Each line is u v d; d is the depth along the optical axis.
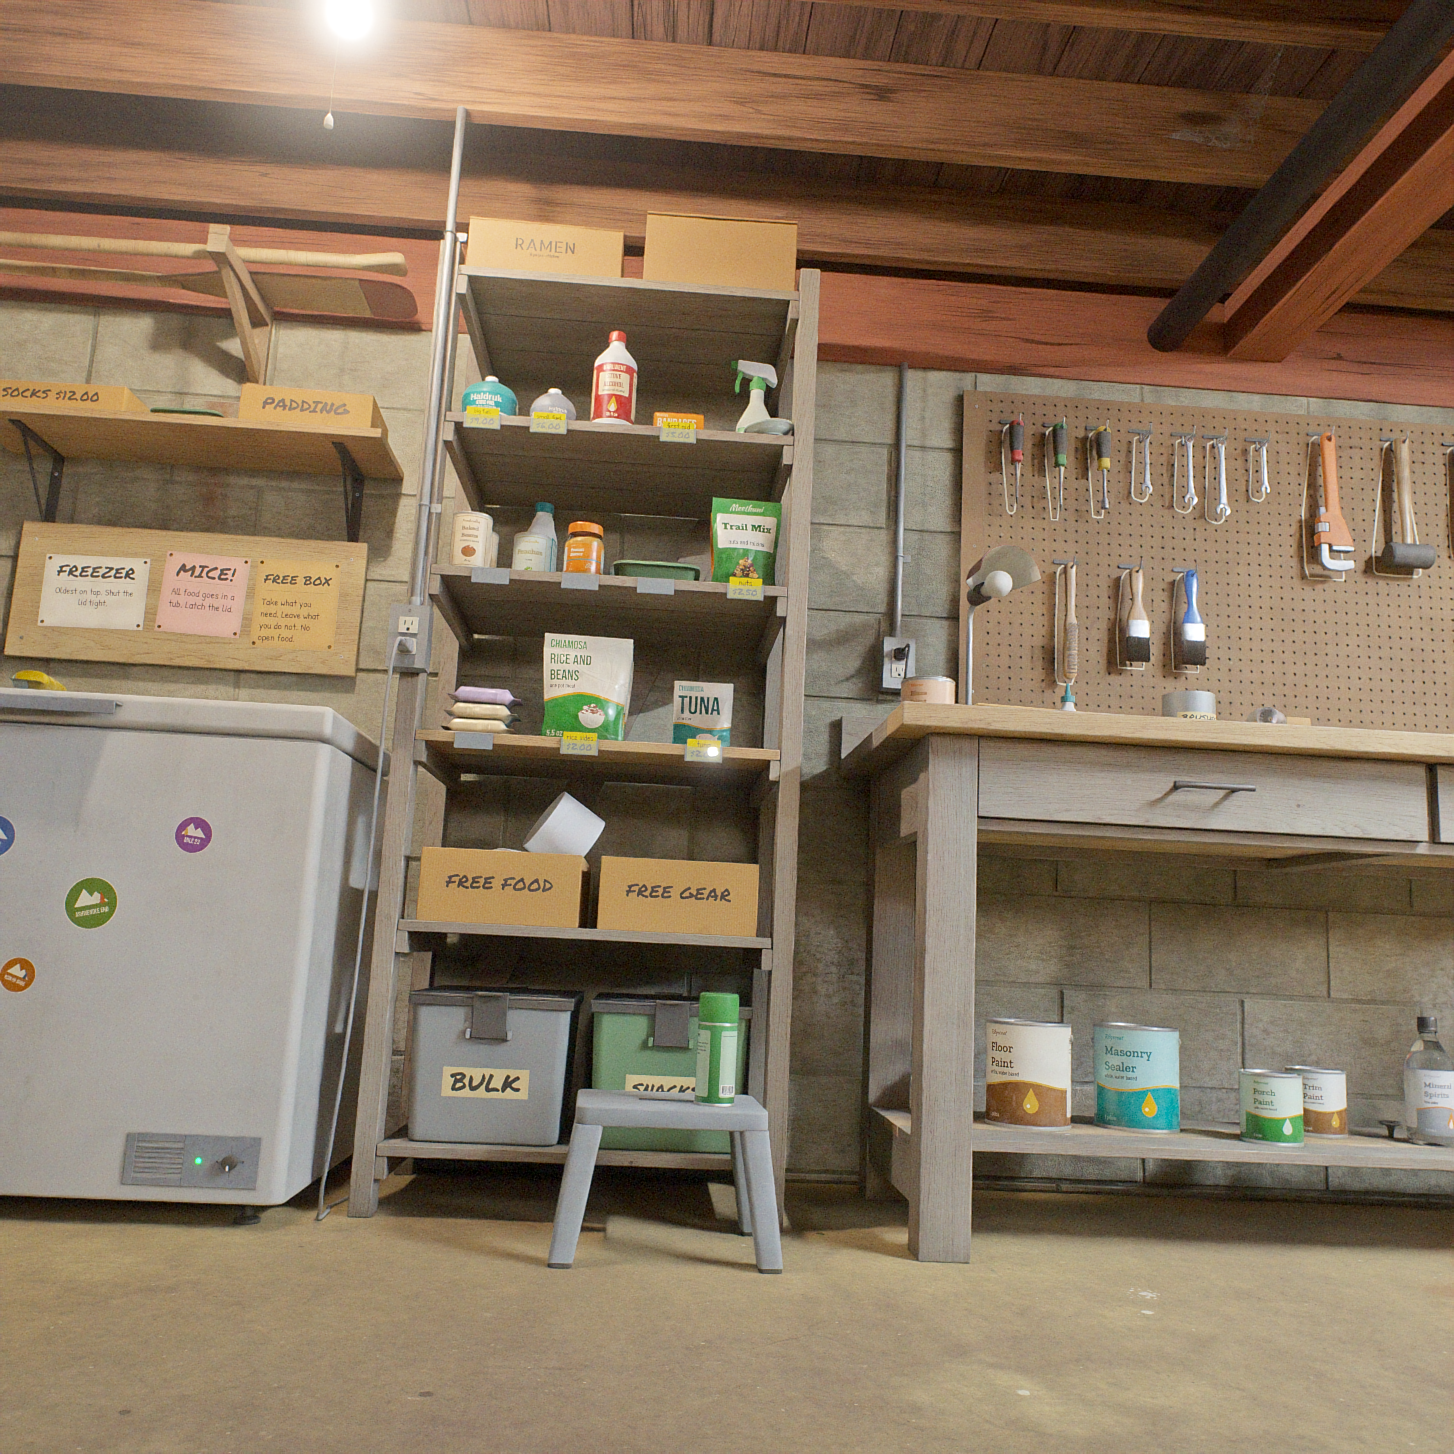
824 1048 2.690
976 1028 2.717
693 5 2.425
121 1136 2.001
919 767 2.226
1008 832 2.187
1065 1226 2.340
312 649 2.734
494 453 2.523
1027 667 2.835
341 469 2.793
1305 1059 2.750
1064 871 2.789
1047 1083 2.300
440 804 2.643
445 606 2.403
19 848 2.066
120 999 2.036
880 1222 2.294
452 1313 1.616
